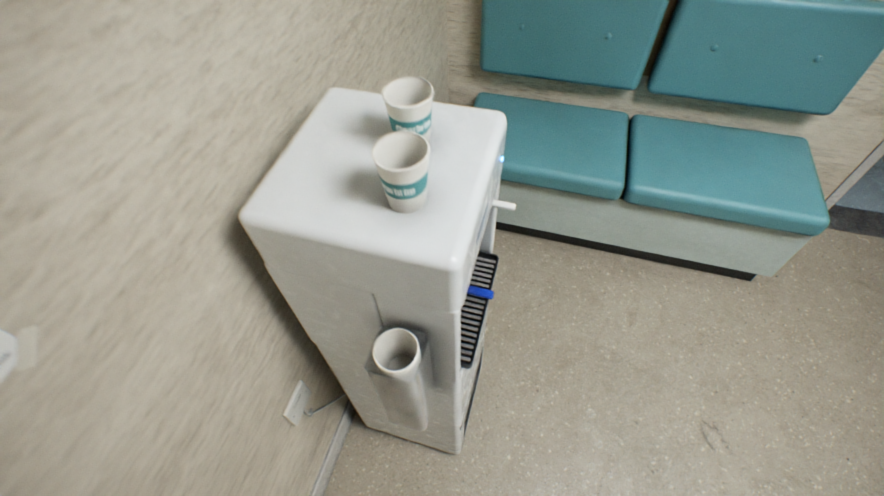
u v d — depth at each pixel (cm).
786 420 144.5
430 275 58.2
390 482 138.7
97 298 51.4
